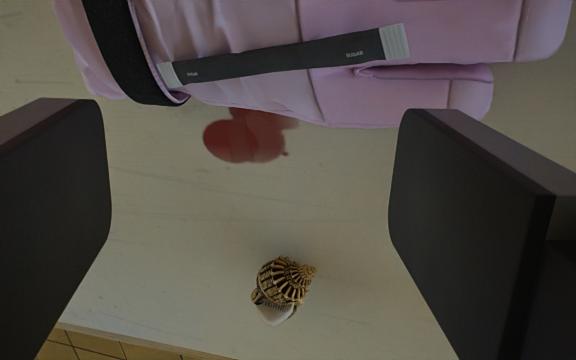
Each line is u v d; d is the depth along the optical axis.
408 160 0.072
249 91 0.213
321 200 0.275
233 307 0.357
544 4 0.162
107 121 0.314
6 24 0.307
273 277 0.287
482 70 0.190
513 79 0.204
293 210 0.287
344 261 0.291
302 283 0.283
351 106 0.202
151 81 0.230
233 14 0.186
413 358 0.308
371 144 0.245
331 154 0.257
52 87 0.319
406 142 0.073
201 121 0.282
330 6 0.175
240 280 0.339
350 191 0.264
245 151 0.279
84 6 0.217
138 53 0.220
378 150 0.245
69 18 0.230
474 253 0.051
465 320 0.053
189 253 0.347
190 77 0.212
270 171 0.280
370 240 0.275
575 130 0.204
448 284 0.057
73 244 0.062
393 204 0.079
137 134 0.309
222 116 0.274
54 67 0.309
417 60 0.183
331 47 0.173
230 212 0.310
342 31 0.179
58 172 0.057
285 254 0.308
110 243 0.380
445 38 0.172
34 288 0.052
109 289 0.414
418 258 0.067
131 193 0.340
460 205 0.054
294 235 0.297
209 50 0.204
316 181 0.270
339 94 0.199
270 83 0.206
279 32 0.183
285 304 0.289
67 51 0.297
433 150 0.062
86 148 0.067
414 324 0.293
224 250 0.330
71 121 0.061
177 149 0.301
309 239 0.294
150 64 0.225
